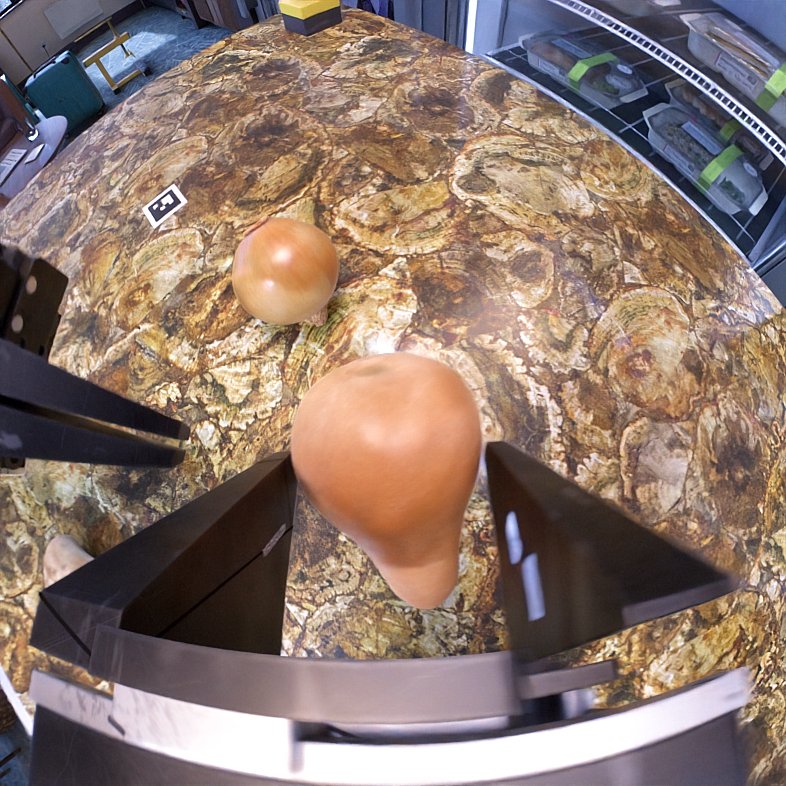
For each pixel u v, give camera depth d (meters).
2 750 0.860
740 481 0.254
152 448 0.113
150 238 0.343
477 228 0.321
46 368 0.086
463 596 0.252
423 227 0.323
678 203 0.323
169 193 0.357
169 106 0.408
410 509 0.112
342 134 0.360
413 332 0.300
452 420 0.114
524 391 0.284
